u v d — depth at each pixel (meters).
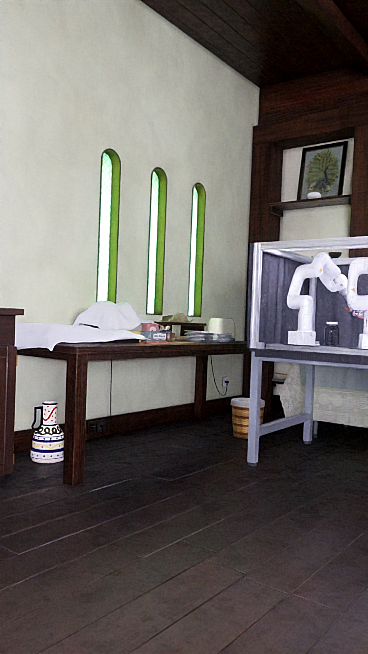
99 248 3.842
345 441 4.102
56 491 2.671
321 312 3.988
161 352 3.284
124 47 3.954
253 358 3.277
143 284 4.235
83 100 3.671
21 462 3.172
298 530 2.283
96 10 3.726
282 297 3.639
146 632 1.496
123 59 3.952
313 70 5.064
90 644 1.431
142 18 4.090
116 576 1.815
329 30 4.110
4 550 1.983
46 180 3.459
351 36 4.264
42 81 3.401
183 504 2.552
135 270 4.155
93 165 3.769
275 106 5.381
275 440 4.043
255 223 5.395
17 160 3.283
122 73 3.950
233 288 5.270
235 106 5.152
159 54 4.261
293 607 1.658
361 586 1.809
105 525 2.257
